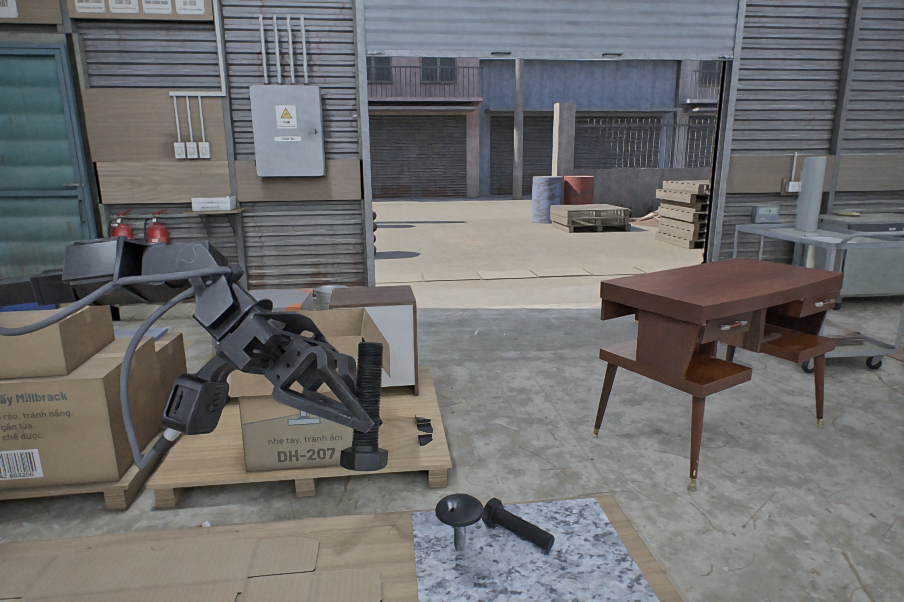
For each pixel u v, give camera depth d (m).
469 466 2.429
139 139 4.351
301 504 2.173
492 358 3.720
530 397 3.116
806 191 3.828
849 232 3.714
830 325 3.703
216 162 4.457
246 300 0.491
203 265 0.488
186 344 4.049
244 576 0.709
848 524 2.029
